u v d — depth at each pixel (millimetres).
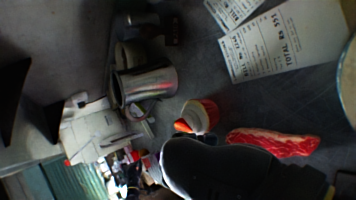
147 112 324
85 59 424
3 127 239
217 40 177
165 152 107
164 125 437
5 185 1779
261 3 101
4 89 242
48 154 511
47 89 481
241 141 199
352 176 69
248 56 147
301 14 75
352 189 69
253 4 109
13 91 253
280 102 134
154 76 280
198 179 84
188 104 234
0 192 1634
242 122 196
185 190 101
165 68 284
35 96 477
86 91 710
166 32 228
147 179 2464
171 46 249
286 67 112
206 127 219
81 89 654
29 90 412
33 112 478
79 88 631
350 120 52
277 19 96
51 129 629
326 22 60
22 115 375
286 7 83
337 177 84
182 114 236
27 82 363
